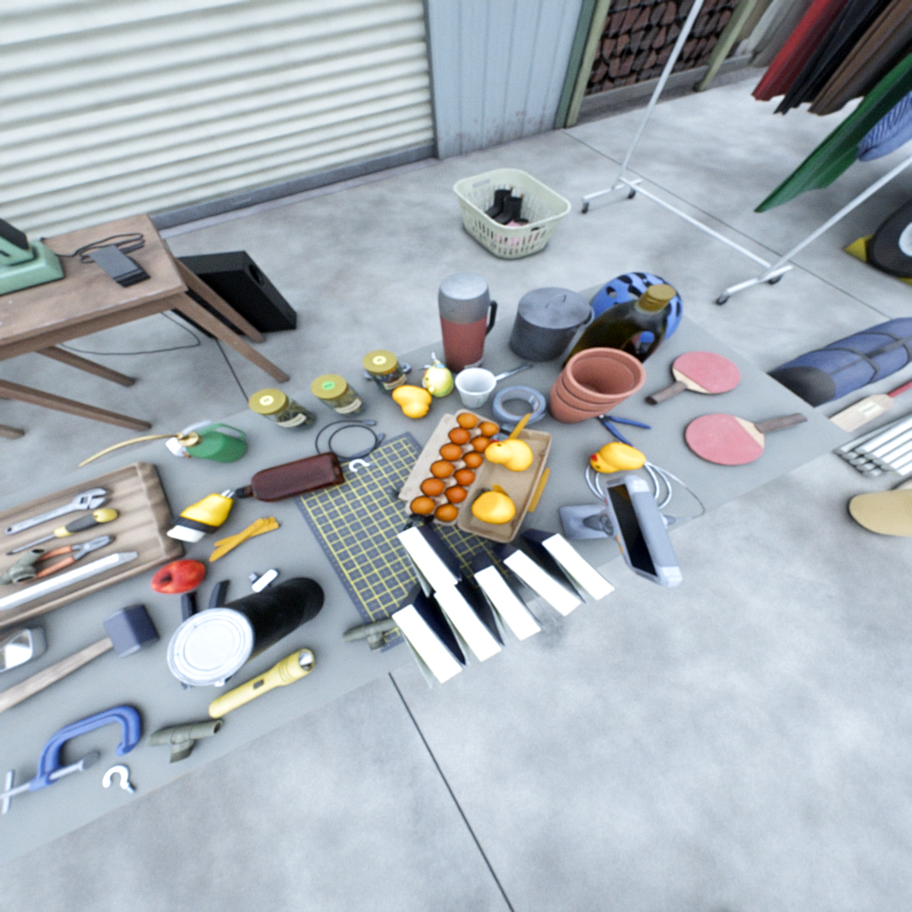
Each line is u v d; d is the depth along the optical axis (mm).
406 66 1925
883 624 1130
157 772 464
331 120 2007
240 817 972
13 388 1068
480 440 595
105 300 918
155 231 1048
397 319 1778
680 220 2058
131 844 955
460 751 1021
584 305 625
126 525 608
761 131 2463
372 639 501
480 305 504
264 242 2081
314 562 576
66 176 1774
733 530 1273
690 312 1741
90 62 1476
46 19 1342
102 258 914
